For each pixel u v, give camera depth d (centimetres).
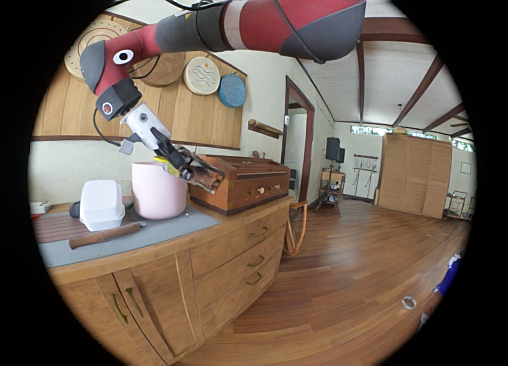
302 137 316.6
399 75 152.7
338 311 80.2
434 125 232.9
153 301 34.0
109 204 31.8
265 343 60.5
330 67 204.6
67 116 34.3
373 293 89.7
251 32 15.3
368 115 374.0
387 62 138.7
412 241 163.6
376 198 386.4
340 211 330.5
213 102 99.6
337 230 227.7
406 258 126.5
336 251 166.1
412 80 146.3
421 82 135.0
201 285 49.1
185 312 44.2
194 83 79.3
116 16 32.9
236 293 70.3
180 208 49.7
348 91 271.6
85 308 16.7
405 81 158.8
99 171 52.9
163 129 28.9
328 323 71.2
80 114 39.3
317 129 320.9
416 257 122.3
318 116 319.4
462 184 222.3
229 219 56.7
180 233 41.1
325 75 234.2
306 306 89.5
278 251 102.7
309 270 133.5
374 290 92.8
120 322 23.4
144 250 30.0
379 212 324.7
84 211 26.0
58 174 35.7
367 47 128.4
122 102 20.6
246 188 65.0
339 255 156.9
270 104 159.0
